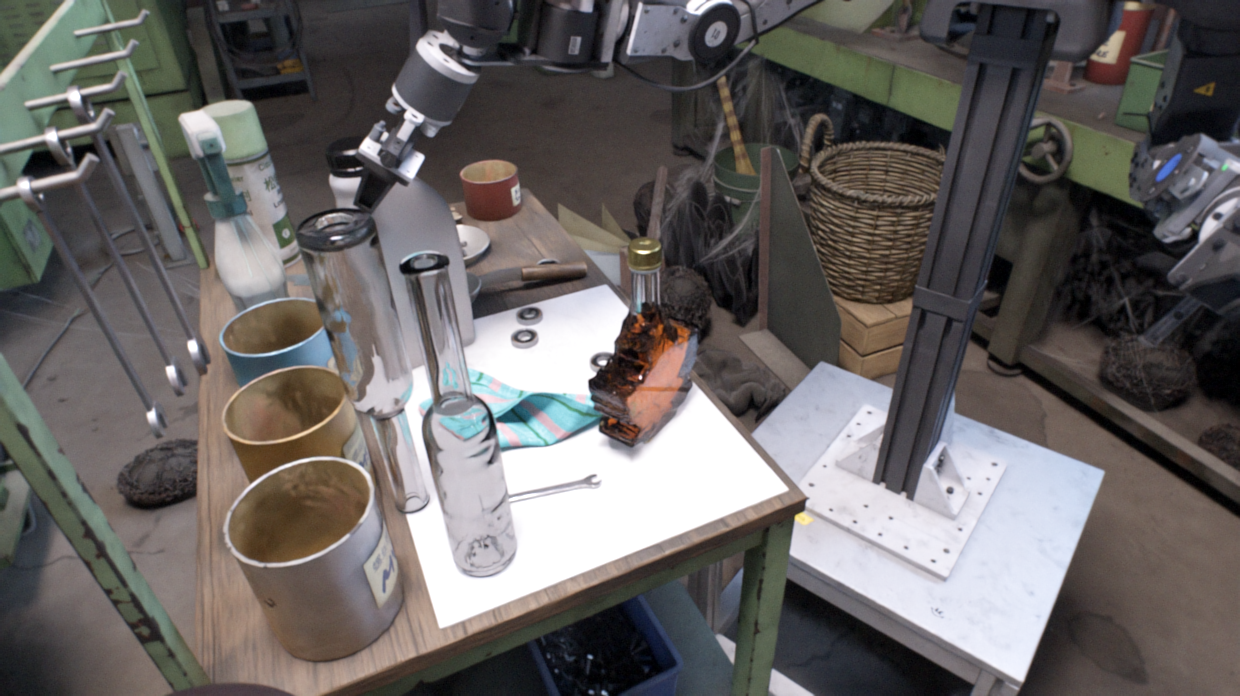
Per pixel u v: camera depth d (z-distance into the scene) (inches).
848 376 49.73
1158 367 69.93
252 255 27.97
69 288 101.28
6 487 60.14
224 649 20.40
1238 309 18.17
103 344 89.66
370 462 25.08
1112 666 51.74
